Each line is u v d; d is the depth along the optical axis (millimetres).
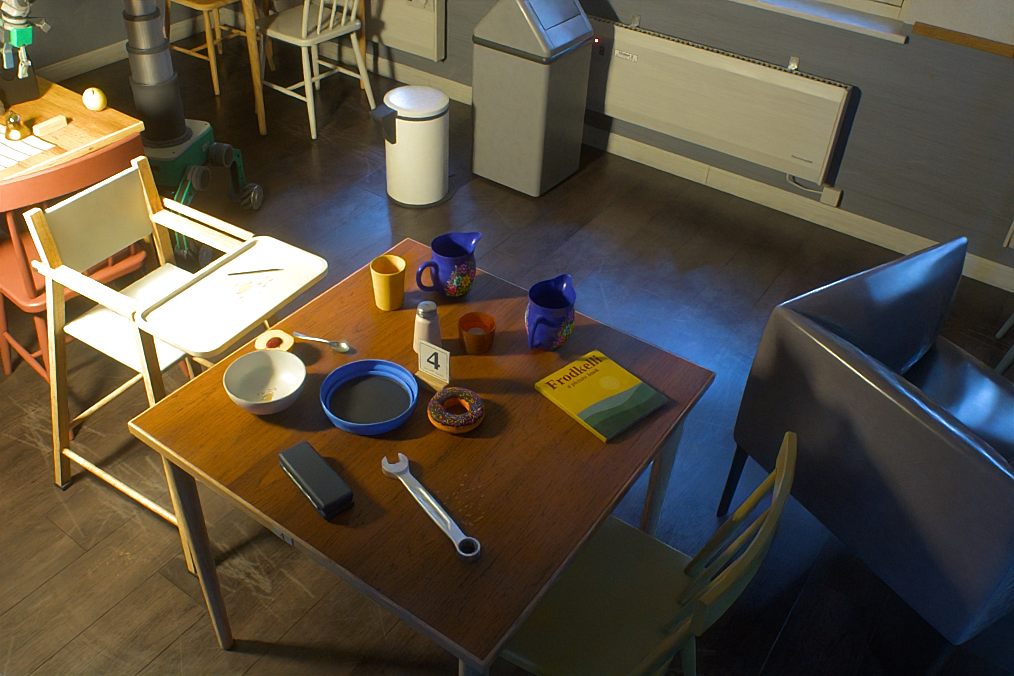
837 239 3599
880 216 3523
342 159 3966
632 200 3779
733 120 3591
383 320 1852
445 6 4280
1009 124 3077
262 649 2042
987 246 3329
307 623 2103
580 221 3624
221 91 4502
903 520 1796
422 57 4524
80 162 2130
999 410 2058
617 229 3587
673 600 1666
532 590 1339
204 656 2020
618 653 1573
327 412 1584
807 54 3380
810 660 2074
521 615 1305
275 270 1993
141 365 1932
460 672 1354
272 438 1569
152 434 1563
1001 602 1724
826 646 2105
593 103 3949
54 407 2220
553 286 1786
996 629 2154
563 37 3421
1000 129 3103
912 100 3234
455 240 1913
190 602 2132
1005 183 3181
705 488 2498
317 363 1735
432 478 1511
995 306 3268
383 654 2047
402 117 3416
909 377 2186
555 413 1651
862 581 2260
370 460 1537
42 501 2356
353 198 3697
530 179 3703
